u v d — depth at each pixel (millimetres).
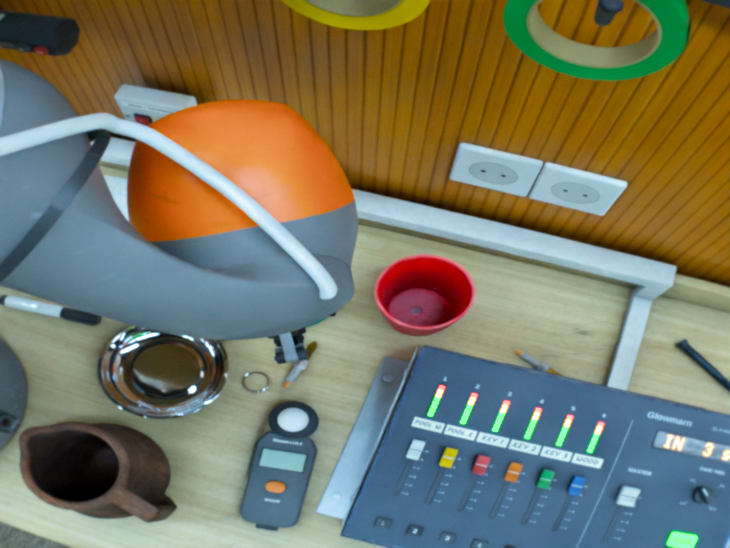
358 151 851
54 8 696
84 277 351
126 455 691
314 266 400
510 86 648
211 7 640
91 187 337
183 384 881
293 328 448
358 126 794
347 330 928
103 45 750
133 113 815
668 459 769
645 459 770
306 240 418
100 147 337
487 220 902
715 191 717
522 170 776
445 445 786
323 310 439
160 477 764
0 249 325
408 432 791
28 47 627
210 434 868
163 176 405
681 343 908
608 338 927
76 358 905
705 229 800
